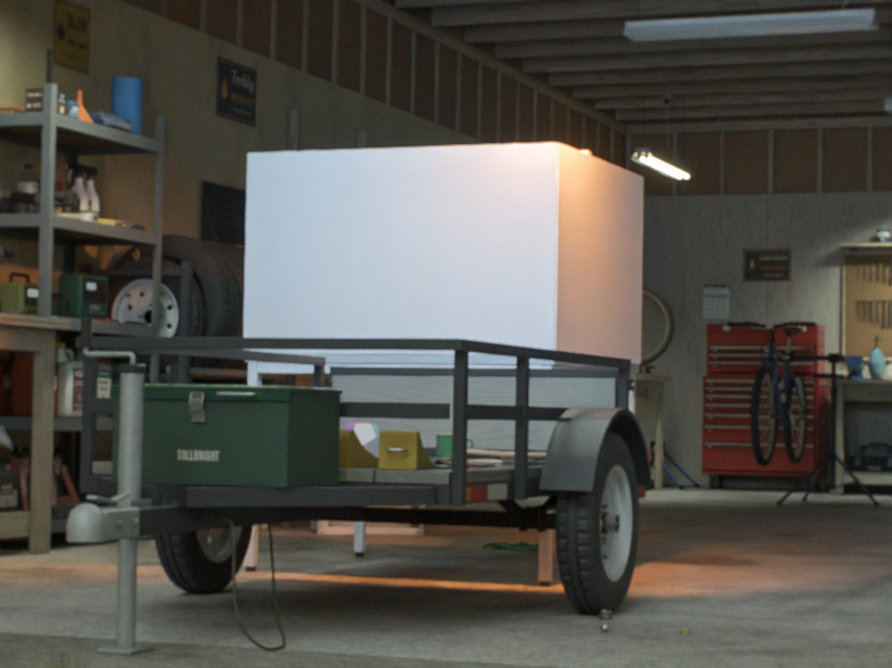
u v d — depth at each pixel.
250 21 10.826
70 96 9.110
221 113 10.473
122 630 4.731
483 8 13.110
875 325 16.694
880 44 14.041
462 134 13.779
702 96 16.343
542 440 6.631
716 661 4.779
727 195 17.195
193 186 10.197
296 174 7.180
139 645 4.785
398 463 5.223
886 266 16.684
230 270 9.269
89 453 5.474
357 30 12.157
